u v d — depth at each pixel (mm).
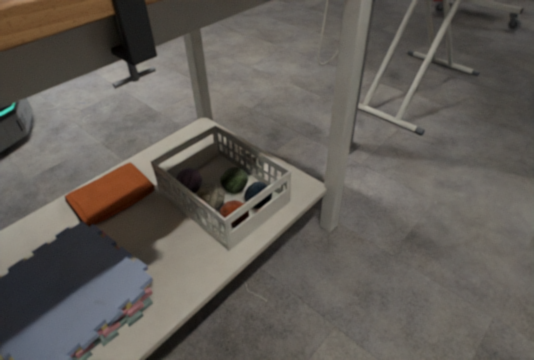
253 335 1006
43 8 334
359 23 801
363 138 1626
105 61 432
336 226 1273
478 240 1221
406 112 1766
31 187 1438
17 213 1341
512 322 1020
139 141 1637
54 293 842
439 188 1397
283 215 1073
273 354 969
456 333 1001
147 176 1202
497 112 1754
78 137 1666
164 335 826
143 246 1002
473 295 1080
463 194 1372
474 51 2221
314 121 1725
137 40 402
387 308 1056
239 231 975
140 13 391
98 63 427
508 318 1029
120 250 924
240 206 1005
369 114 1759
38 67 382
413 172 1463
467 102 1820
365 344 984
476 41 2321
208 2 502
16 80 373
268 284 1117
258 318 1040
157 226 1051
